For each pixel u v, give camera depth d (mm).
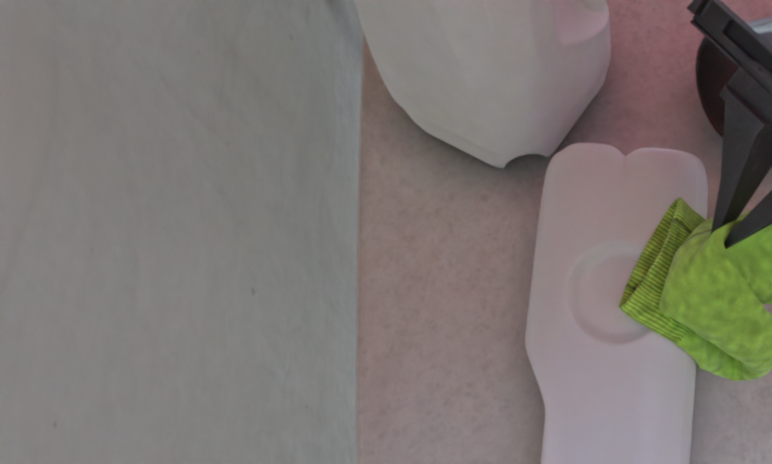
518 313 523
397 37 442
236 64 728
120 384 477
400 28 432
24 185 404
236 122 715
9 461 373
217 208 633
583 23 508
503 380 503
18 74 415
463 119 496
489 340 514
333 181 962
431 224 547
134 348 496
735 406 506
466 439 485
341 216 986
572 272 418
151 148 545
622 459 395
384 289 524
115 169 493
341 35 1057
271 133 790
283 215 789
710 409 504
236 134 710
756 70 322
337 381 869
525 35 430
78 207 449
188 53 643
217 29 689
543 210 436
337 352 878
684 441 410
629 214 425
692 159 443
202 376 578
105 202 477
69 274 437
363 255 534
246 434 639
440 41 423
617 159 435
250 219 698
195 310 575
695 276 377
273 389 701
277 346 717
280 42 817
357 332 513
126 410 479
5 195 390
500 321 520
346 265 978
